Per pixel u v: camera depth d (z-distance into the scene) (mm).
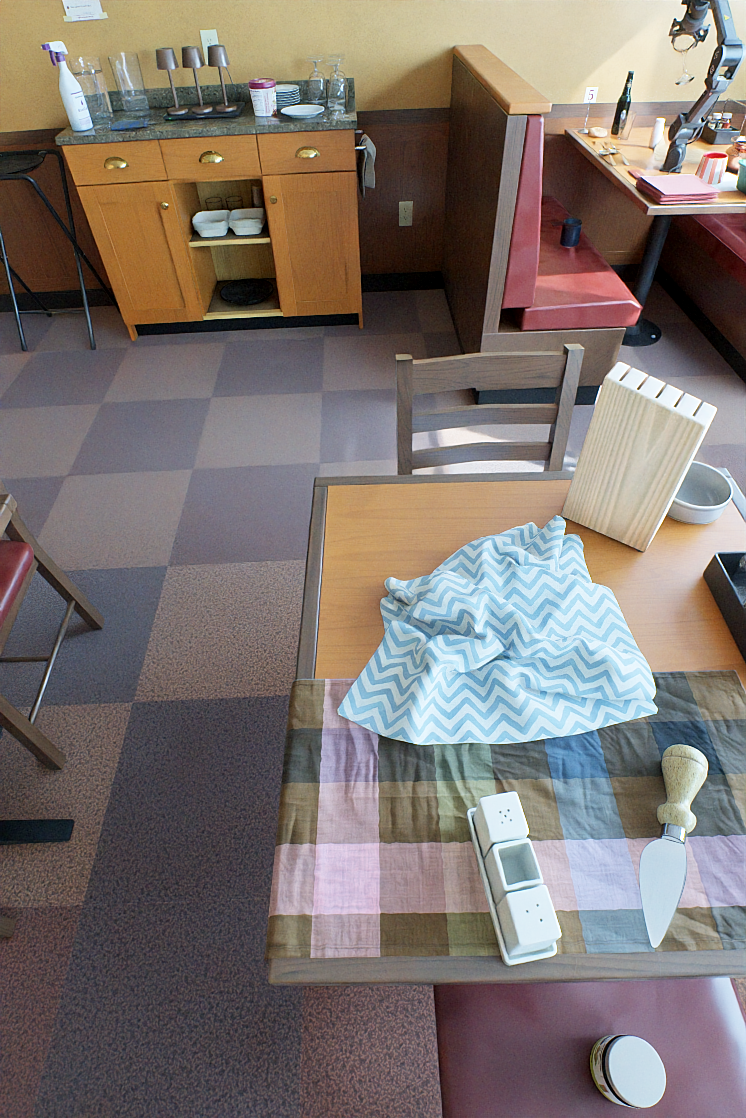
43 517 2093
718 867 611
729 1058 718
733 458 2201
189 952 1198
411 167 2785
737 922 576
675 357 2696
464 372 1186
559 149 2748
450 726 725
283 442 2344
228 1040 1099
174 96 2339
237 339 2922
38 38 2358
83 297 2796
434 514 982
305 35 2396
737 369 2584
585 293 2166
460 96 2348
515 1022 753
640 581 873
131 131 2262
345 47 2431
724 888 597
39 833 1325
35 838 1317
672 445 778
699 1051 725
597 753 698
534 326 2174
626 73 2530
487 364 1179
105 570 1913
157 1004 1139
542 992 774
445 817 655
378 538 948
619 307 2128
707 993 764
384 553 926
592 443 850
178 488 2176
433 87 2549
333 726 732
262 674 1637
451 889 606
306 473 2211
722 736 707
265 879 1287
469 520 970
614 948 566
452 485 1029
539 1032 745
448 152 2713
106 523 2062
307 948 574
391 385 2599
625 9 2364
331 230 2583
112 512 2099
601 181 2856
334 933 582
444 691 756
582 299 2136
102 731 1534
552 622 812
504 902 545
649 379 785
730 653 786
